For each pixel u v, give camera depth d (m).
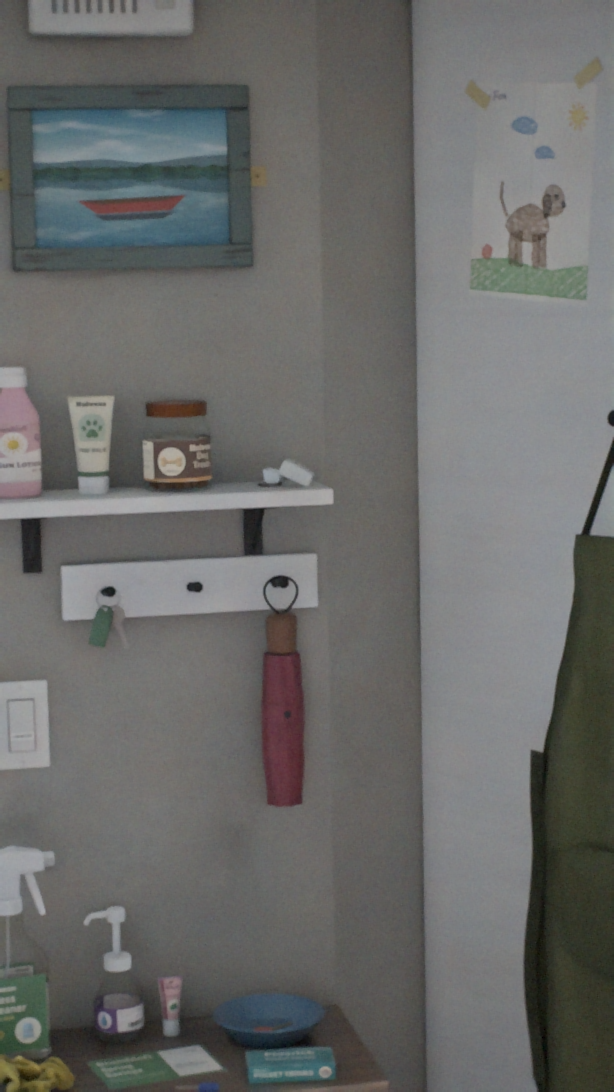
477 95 2.881
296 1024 2.910
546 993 2.927
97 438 2.783
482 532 2.959
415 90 2.965
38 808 2.907
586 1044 2.856
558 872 2.831
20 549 2.859
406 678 3.060
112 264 2.813
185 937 2.970
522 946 2.985
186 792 2.945
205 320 2.870
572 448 2.827
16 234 2.784
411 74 2.967
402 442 3.016
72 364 2.842
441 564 3.023
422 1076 3.151
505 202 2.866
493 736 2.984
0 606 2.863
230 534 2.912
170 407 2.768
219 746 2.946
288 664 2.870
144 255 2.819
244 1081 2.730
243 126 2.824
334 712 2.976
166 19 2.767
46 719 2.889
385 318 2.975
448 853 3.072
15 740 2.879
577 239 2.783
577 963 2.844
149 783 2.933
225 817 2.960
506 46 2.838
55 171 2.794
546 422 2.855
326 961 3.015
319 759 2.976
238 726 2.948
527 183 2.834
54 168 2.793
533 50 2.805
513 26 2.826
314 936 3.007
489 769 2.996
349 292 2.928
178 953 2.971
